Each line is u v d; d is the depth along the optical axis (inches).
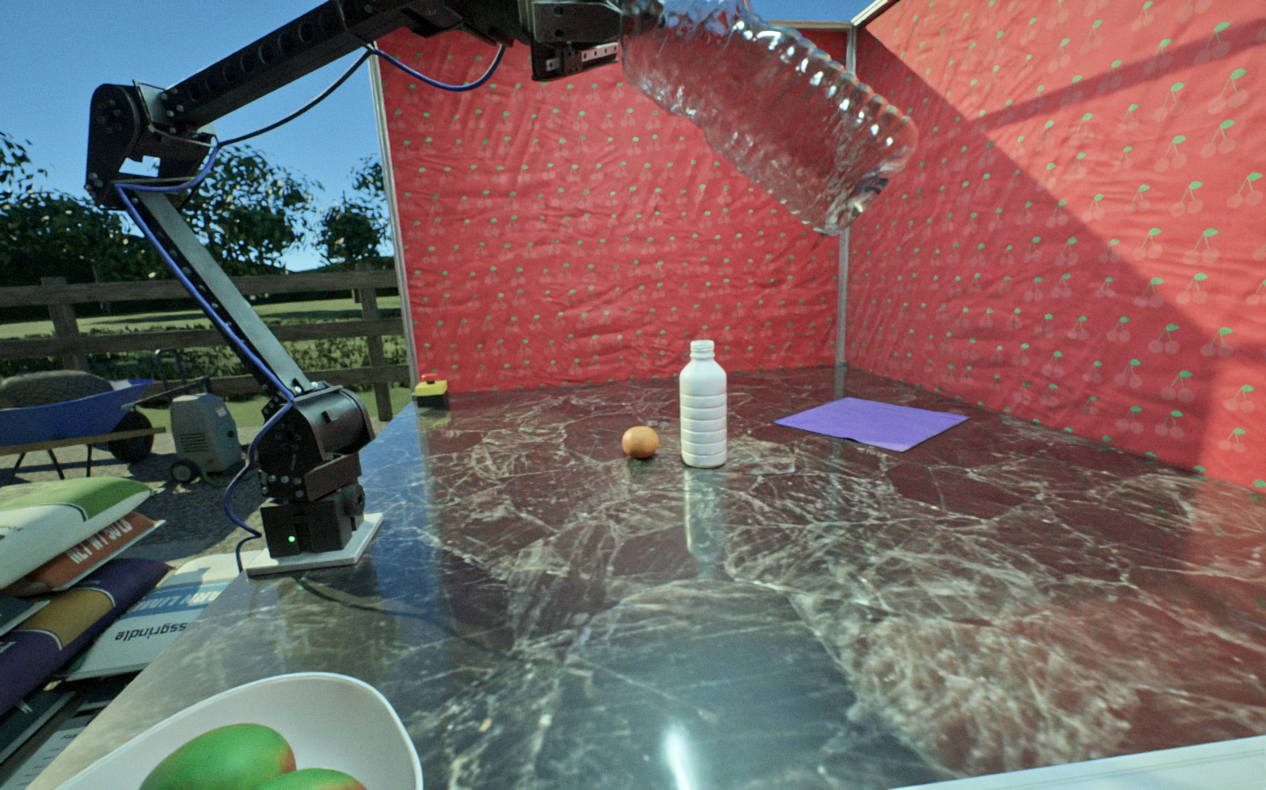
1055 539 24.65
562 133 57.25
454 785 14.12
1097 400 36.35
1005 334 43.18
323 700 14.32
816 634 19.16
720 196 61.12
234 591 23.61
